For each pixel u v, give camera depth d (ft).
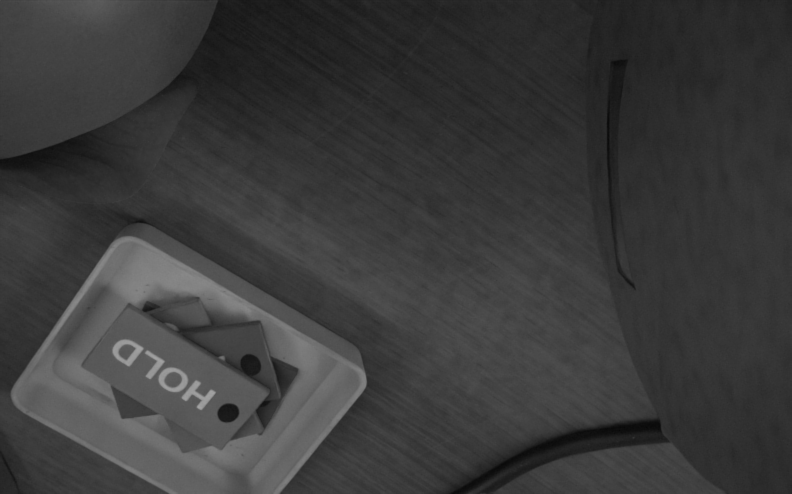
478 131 1.498
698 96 1.212
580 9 1.437
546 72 1.467
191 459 1.681
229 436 1.632
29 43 1.122
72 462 1.703
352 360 1.572
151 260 1.579
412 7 1.448
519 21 1.446
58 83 1.154
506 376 1.617
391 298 1.586
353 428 1.659
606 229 1.428
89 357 1.600
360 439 1.664
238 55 1.480
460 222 1.542
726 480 1.262
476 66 1.469
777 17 1.095
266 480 1.673
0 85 1.139
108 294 1.600
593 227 1.535
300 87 1.491
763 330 1.159
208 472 1.685
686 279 1.268
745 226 1.165
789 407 1.140
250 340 1.587
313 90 1.491
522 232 1.542
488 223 1.541
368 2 1.448
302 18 1.460
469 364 1.614
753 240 1.157
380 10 1.451
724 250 1.199
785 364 1.137
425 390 1.631
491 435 1.651
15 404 1.617
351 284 1.582
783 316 1.132
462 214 1.538
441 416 1.644
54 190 1.354
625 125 1.353
